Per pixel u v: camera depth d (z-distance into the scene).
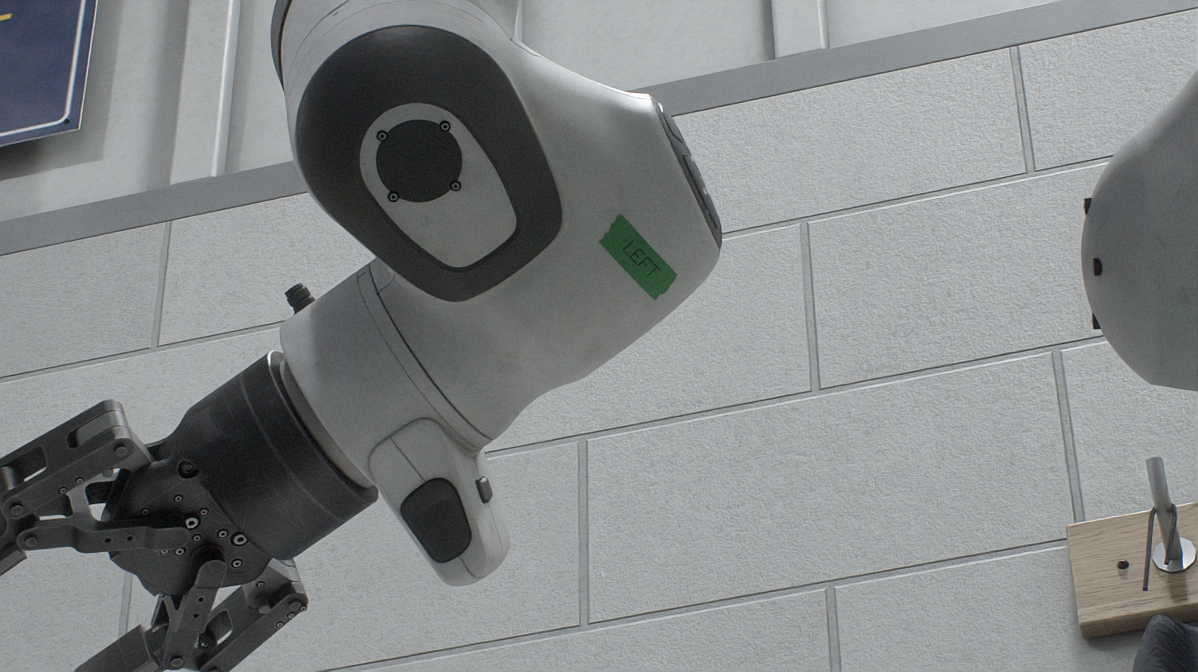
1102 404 2.678
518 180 1.259
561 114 1.276
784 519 2.687
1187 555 2.525
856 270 2.850
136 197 3.167
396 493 1.309
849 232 2.882
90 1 3.392
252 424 1.316
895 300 2.814
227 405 1.326
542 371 1.308
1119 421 2.661
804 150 2.964
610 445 2.792
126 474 1.336
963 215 2.859
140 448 1.318
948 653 2.555
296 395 1.319
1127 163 1.203
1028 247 2.813
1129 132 2.871
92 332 3.058
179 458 1.323
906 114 2.960
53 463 1.305
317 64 1.259
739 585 2.655
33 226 3.179
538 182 1.267
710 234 1.300
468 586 2.731
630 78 3.135
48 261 3.140
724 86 3.048
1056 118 2.906
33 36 3.379
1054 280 2.781
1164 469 2.486
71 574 2.861
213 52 3.287
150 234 3.126
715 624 2.635
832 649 2.587
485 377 1.303
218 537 1.352
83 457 1.301
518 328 1.294
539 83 1.275
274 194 3.117
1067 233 2.812
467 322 1.295
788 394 2.776
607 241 1.286
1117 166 1.209
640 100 1.306
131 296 3.076
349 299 1.315
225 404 1.327
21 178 3.279
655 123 1.293
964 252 2.830
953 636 2.564
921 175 2.904
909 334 2.784
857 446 2.718
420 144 1.248
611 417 2.813
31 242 3.165
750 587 2.650
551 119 1.273
